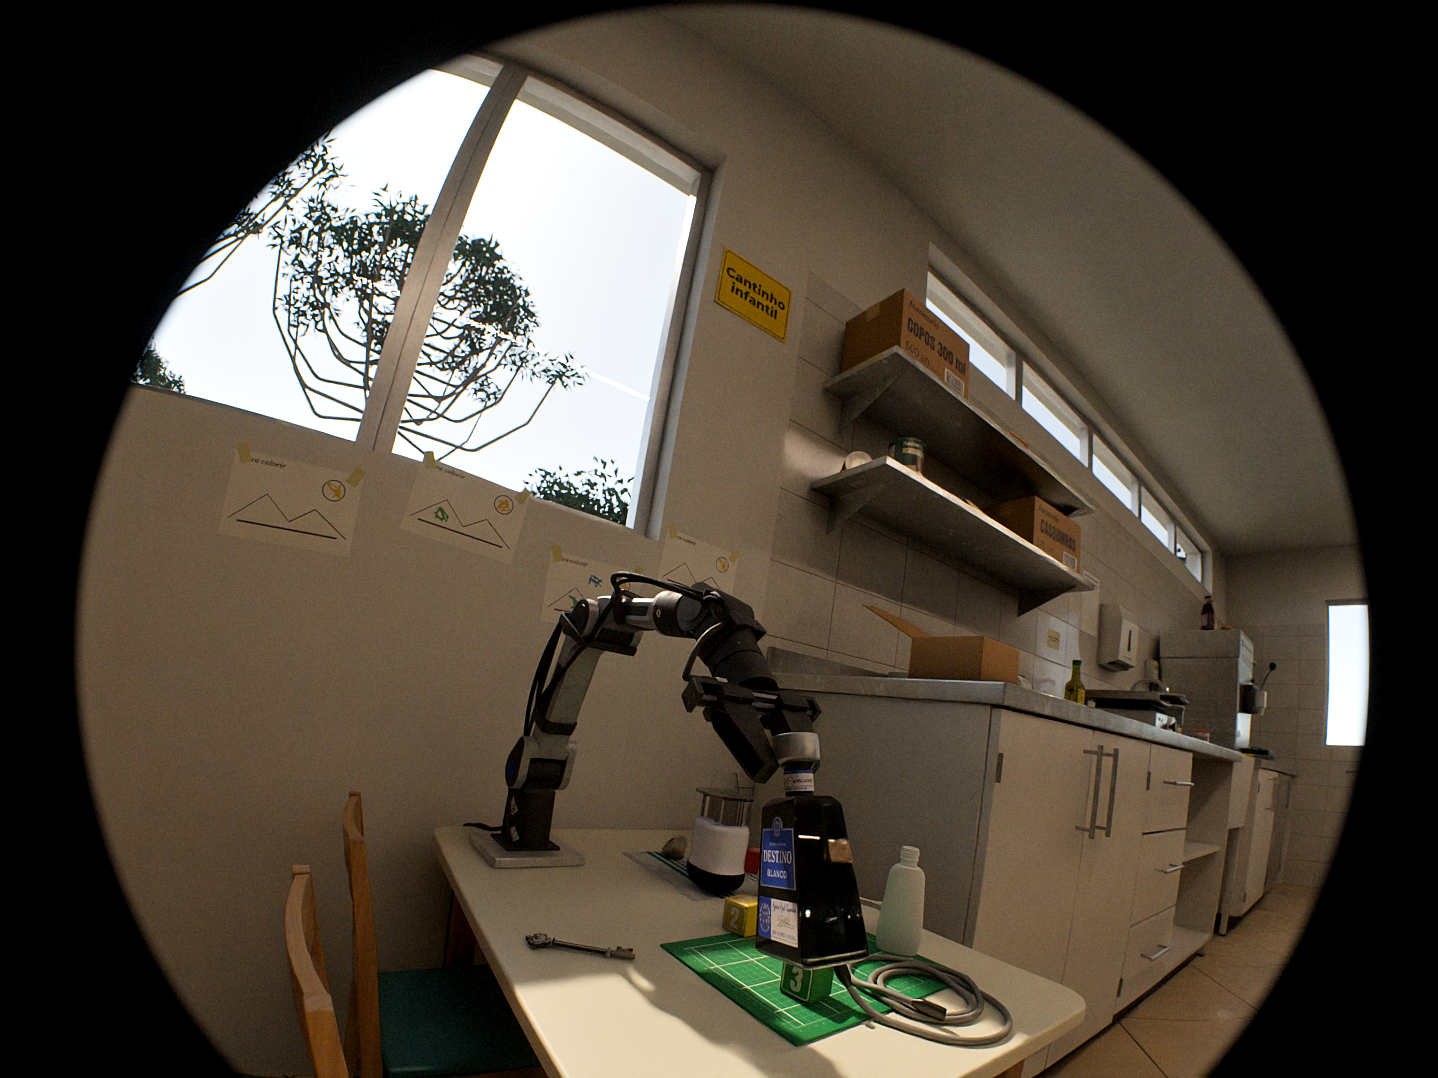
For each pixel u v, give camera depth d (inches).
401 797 38.63
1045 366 99.01
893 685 43.81
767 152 59.07
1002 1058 18.26
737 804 34.17
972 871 36.13
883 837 42.36
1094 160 60.05
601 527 47.62
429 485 39.91
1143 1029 56.86
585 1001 18.97
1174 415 110.46
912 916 27.02
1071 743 42.92
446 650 40.59
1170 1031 55.77
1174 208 62.35
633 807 48.98
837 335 64.52
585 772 46.54
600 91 49.00
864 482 57.29
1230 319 79.23
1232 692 109.29
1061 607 95.87
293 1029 33.52
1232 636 110.99
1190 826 86.95
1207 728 112.29
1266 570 164.46
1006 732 37.00
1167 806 58.39
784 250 60.09
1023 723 38.35
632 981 21.05
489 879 29.65
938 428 66.52
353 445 39.47
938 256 79.08
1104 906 47.88
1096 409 109.14
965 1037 18.91
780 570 58.91
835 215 65.12
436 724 40.11
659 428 54.25
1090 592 103.42
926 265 75.68
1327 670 146.17
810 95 61.02
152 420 29.49
